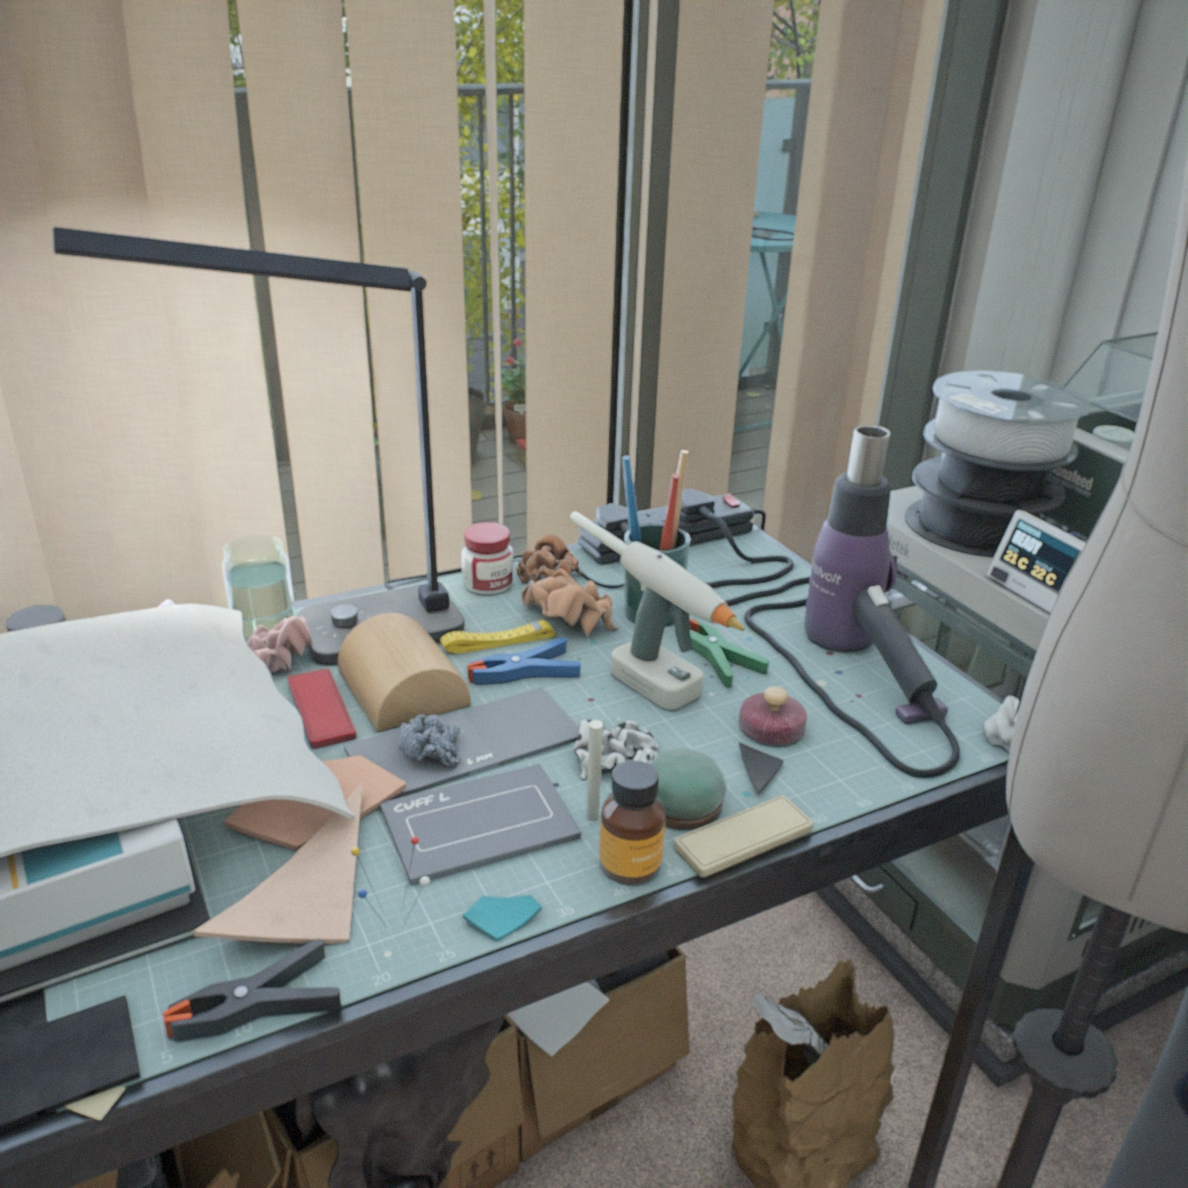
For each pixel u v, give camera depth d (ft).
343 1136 3.472
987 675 7.000
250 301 4.399
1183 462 2.177
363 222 4.550
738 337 5.547
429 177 4.523
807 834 3.091
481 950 2.686
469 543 4.135
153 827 2.644
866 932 5.919
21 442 4.362
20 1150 2.229
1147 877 2.545
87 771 2.706
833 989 4.575
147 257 3.043
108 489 4.627
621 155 5.534
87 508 4.490
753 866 2.980
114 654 3.148
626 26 5.242
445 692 3.498
